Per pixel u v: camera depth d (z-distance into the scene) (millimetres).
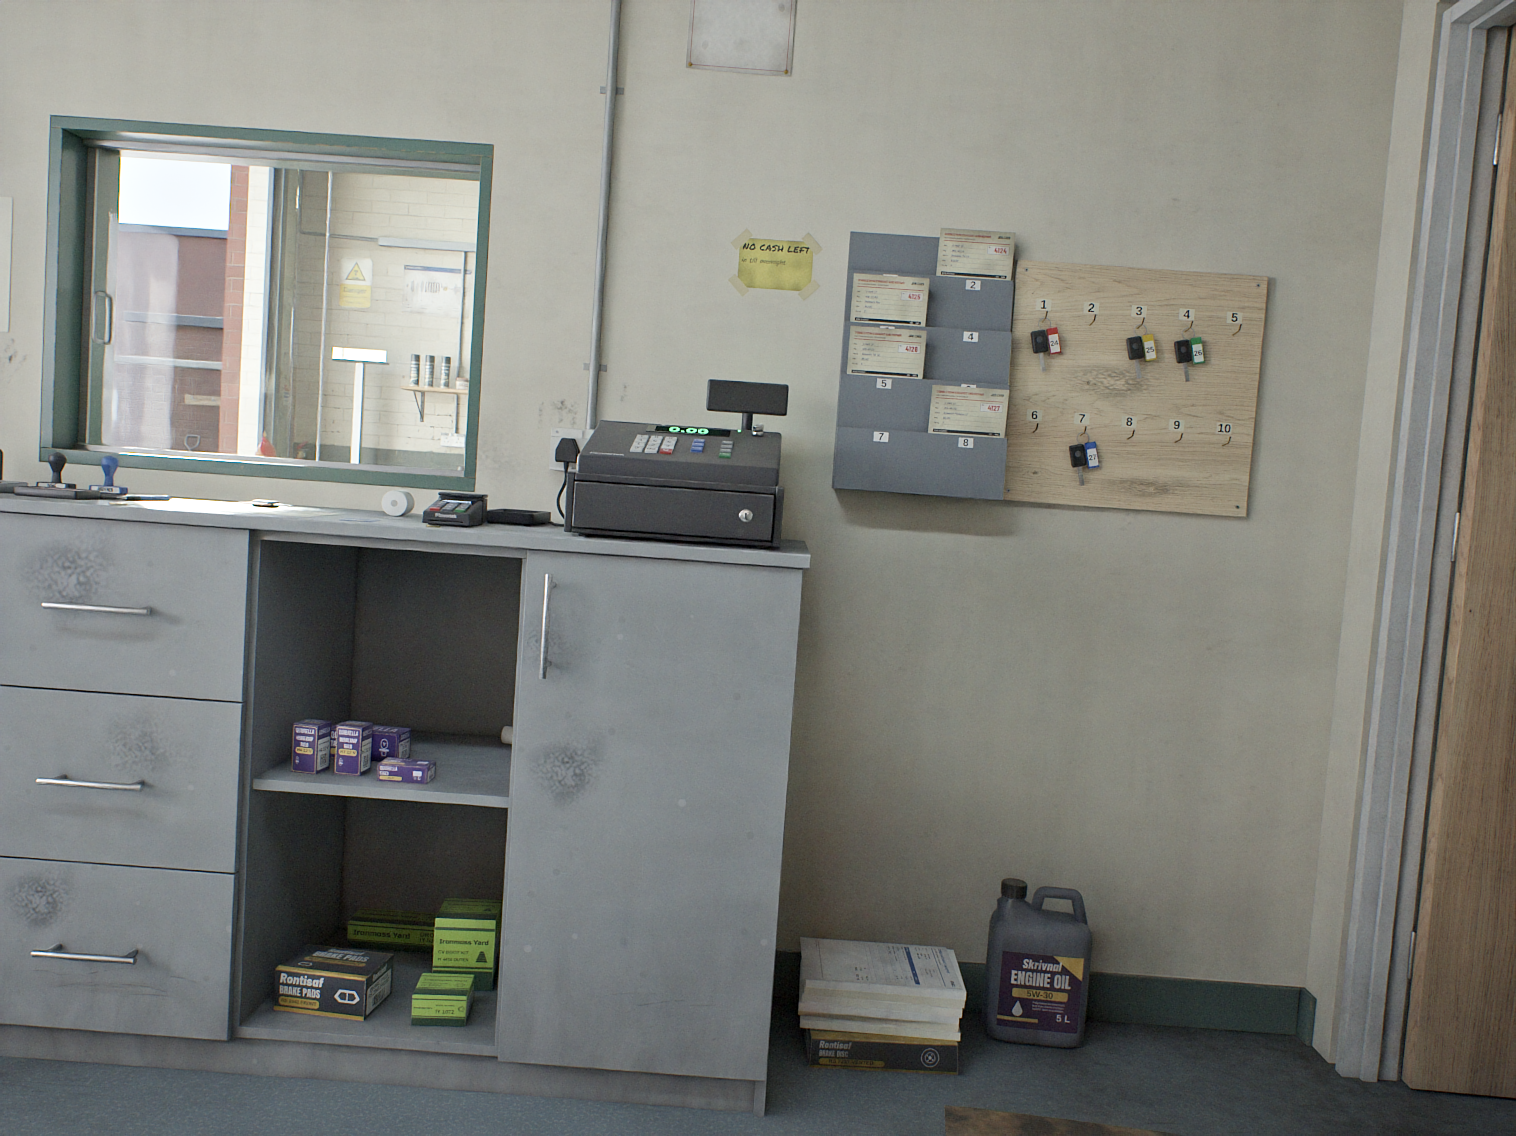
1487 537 2230
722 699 1980
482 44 2432
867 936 2533
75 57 2446
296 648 2179
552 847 2000
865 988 2261
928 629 2491
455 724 2487
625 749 1988
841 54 2422
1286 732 2492
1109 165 2428
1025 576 2481
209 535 1977
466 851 2503
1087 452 2431
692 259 2452
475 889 2507
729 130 2435
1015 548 2478
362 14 2432
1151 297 2425
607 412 2474
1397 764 2292
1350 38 2405
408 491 2490
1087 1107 2155
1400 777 2294
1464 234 2230
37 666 1994
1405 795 2296
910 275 2418
